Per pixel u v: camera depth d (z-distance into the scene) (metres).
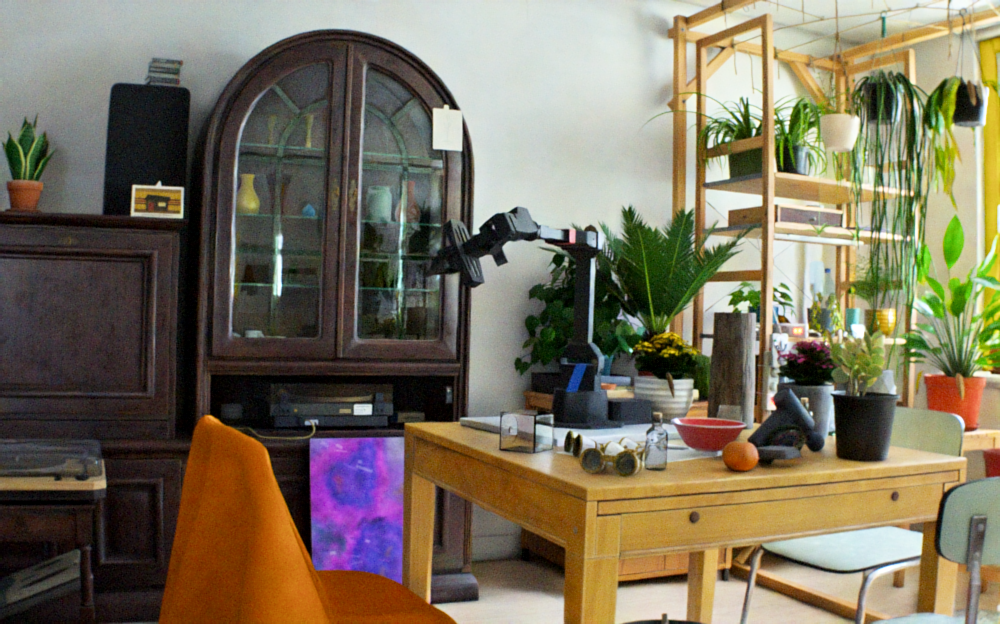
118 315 2.970
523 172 3.987
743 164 3.983
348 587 1.855
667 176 4.257
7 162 3.215
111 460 2.909
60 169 3.290
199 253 3.084
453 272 2.041
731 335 2.353
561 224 4.058
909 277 3.450
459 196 3.427
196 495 1.708
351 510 3.141
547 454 1.865
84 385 2.928
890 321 4.006
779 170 3.894
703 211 4.108
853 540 2.367
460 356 3.450
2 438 2.838
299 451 3.152
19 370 2.851
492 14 3.921
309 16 3.628
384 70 3.319
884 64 4.149
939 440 2.342
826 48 4.622
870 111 3.401
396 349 3.348
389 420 3.658
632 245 3.426
